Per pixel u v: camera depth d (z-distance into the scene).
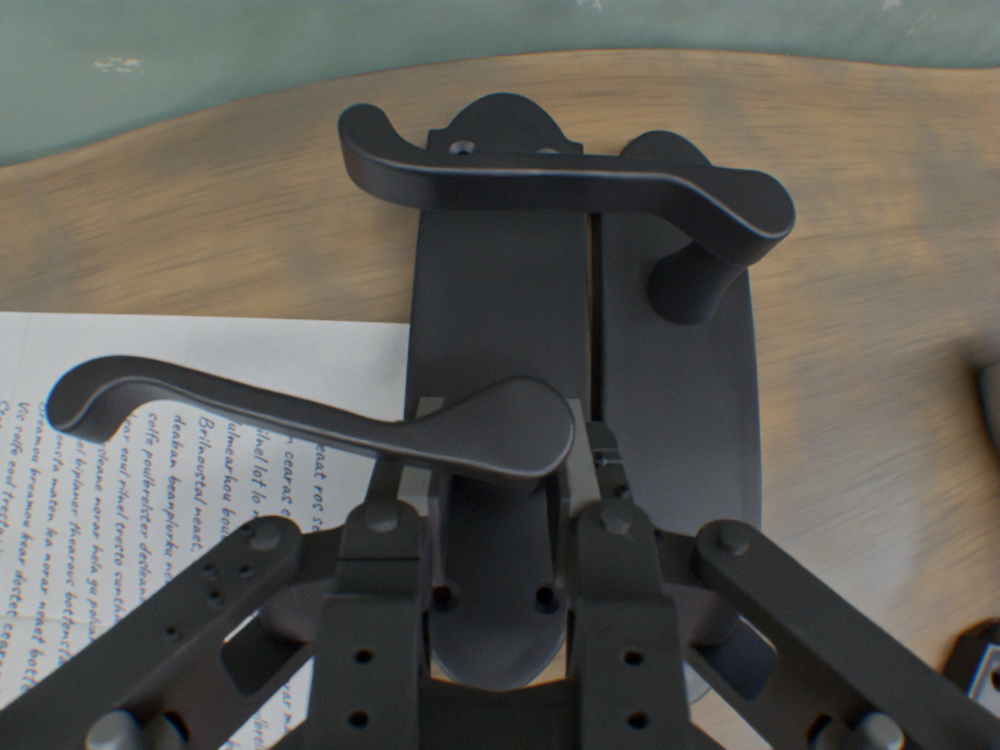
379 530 0.089
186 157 0.165
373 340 0.156
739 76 0.203
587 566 0.083
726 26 0.199
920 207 0.199
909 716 0.055
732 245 0.117
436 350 0.146
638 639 0.065
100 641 0.062
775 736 0.073
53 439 0.135
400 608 0.069
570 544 0.098
